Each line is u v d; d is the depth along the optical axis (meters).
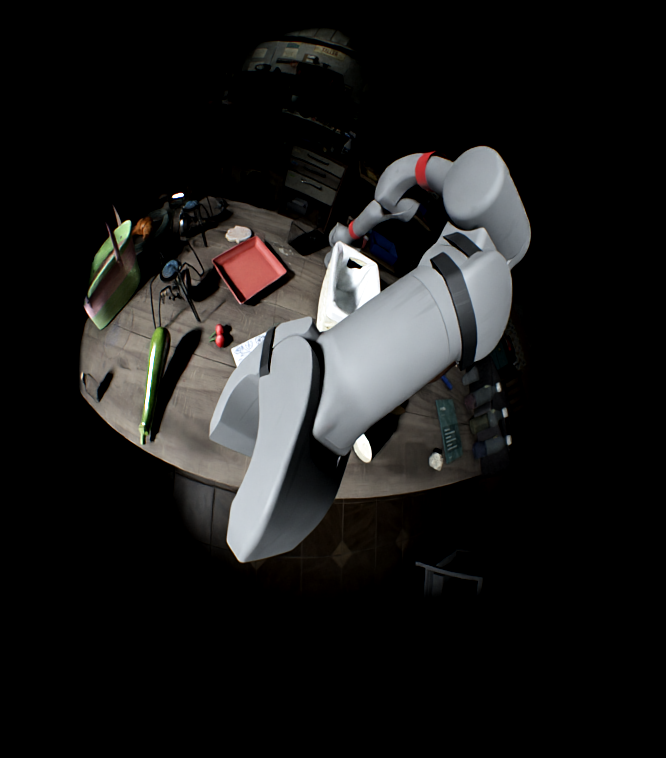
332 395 0.097
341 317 0.388
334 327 0.117
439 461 0.520
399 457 0.502
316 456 0.117
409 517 1.264
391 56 0.854
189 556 0.562
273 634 0.583
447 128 1.659
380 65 1.050
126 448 0.518
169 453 0.250
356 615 0.823
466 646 0.364
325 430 0.097
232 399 0.121
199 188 1.381
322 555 0.919
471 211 0.084
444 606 0.763
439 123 1.642
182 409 0.292
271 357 0.111
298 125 1.663
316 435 0.095
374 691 0.397
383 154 2.352
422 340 0.095
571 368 0.951
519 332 1.885
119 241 0.166
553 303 1.254
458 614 0.847
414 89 1.245
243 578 0.673
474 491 1.758
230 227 0.500
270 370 0.106
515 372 1.915
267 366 0.107
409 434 0.549
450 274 0.088
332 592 0.844
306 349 0.101
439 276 0.096
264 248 0.503
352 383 0.099
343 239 0.538
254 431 0.148
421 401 0.627
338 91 1.515
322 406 0.095
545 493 1.054
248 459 0.333
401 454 0.509
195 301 0.373
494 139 1.152
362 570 0.972
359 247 0.568
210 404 0.328
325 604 0.794
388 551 1.093
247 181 1.407
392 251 2.035
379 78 1.260
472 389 1.392
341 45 0.753
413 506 1.315
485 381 1.284
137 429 0.216
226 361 0.374
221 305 0.407
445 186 0.107
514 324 1.979
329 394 0.097
